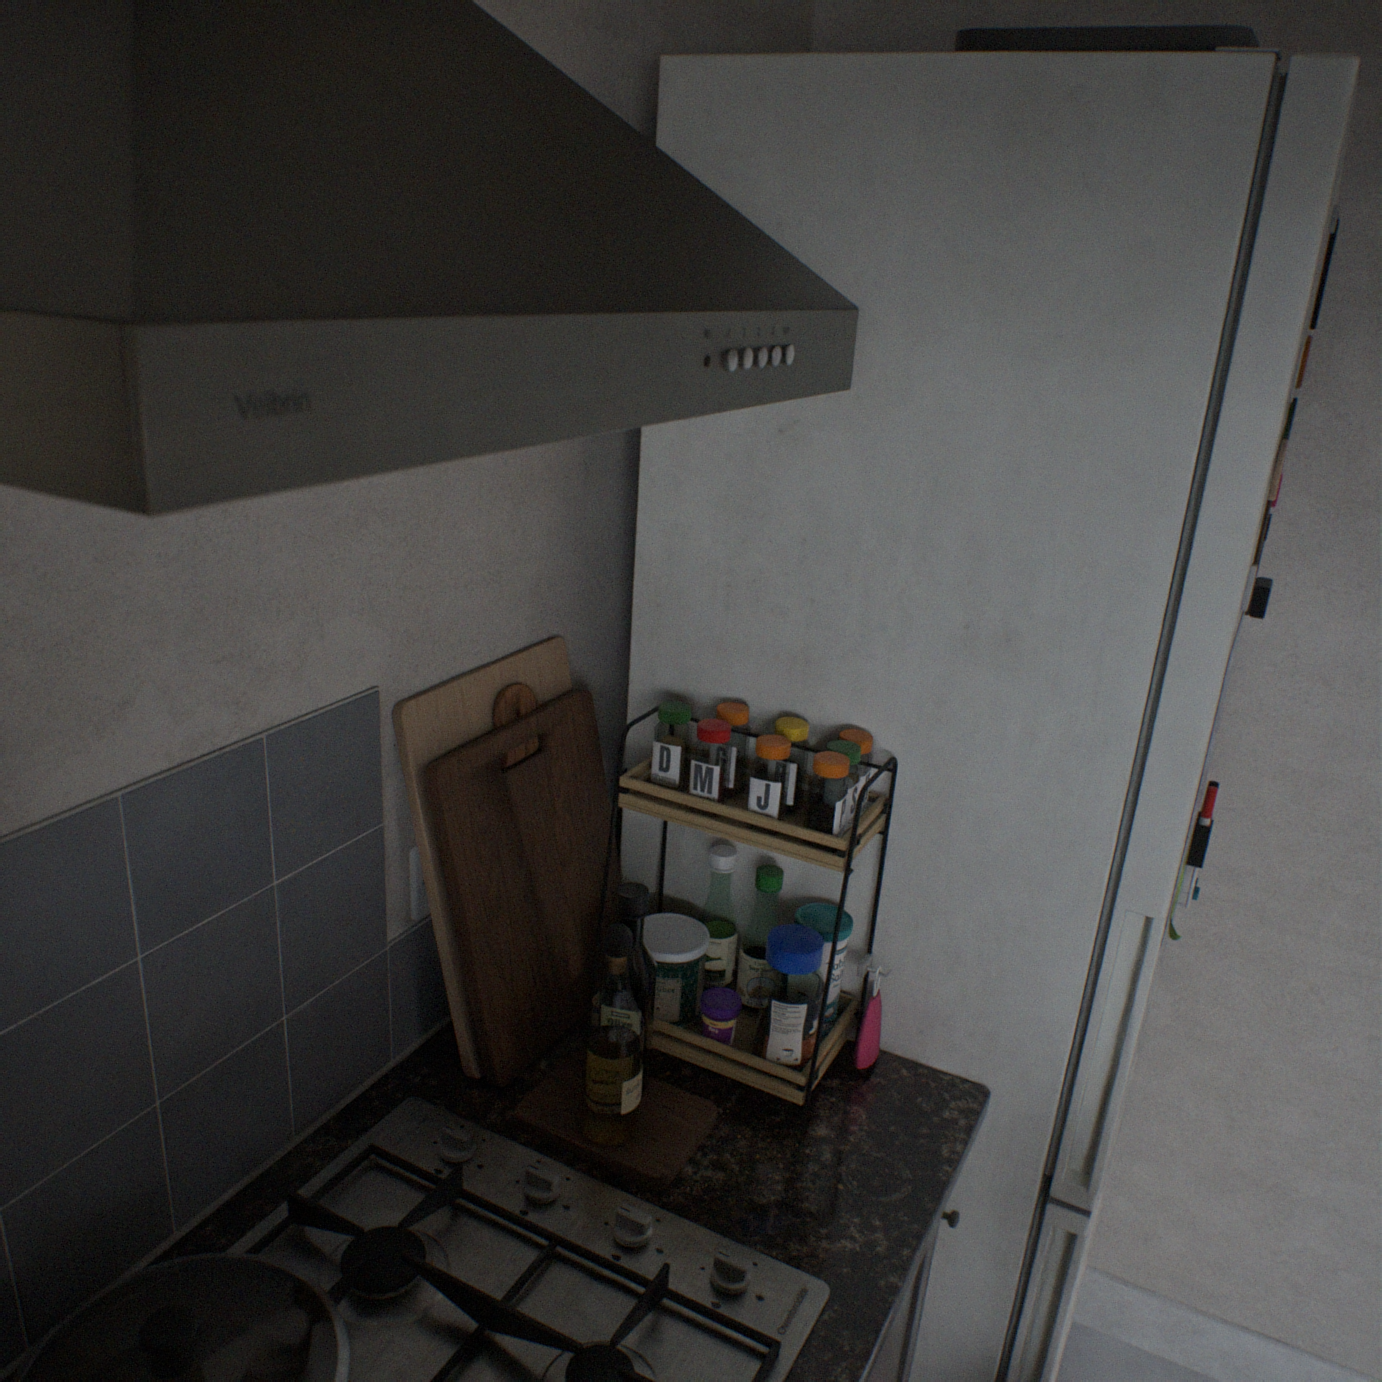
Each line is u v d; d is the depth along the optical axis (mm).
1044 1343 1476
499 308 477
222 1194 1134
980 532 1199
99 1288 1017
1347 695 1660
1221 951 1849
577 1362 959
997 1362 1487
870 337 1195
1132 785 1209
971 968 1345
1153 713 1179
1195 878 1722
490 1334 1006
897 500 1231
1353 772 1685
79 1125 961
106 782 924
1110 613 1161
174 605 947
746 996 1409
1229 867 1807
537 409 512
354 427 416
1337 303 1532
